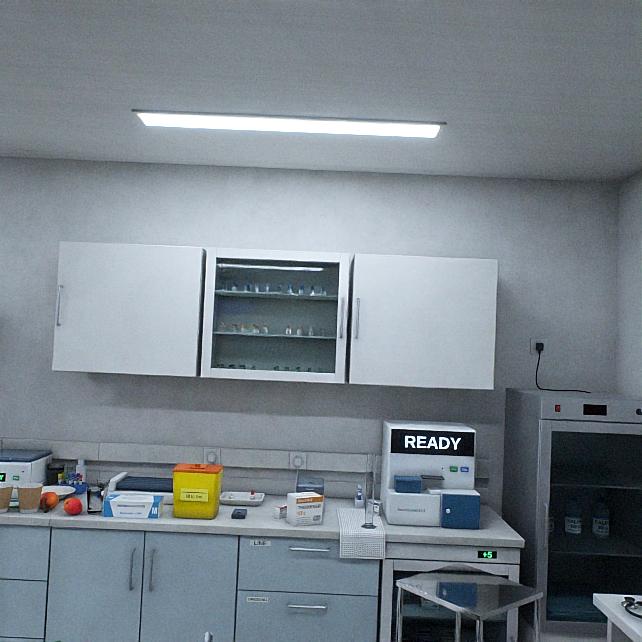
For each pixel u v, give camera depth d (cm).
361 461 328.1
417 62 207.8
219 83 231.6
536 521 277.4
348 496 330.5
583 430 276.6
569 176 330.9
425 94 233.4
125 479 313.3
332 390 334.6
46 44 206.5
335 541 272.3
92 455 328.9
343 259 304.1
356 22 184.0
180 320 303.3
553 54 198.2
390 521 283.4
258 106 252.3
